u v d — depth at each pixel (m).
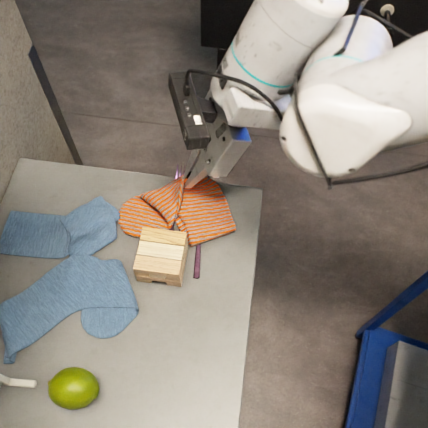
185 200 0.851
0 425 0.688
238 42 0.580
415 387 1.345
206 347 0.747
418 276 1.771
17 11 0.843
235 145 0.671
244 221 0.854
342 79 0.461
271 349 1.633
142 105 2.132
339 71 0.471
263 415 1.534
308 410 1.544
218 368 0.732
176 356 0.739
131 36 2.336
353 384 1.477
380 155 2.029
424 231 1.861
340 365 1.613
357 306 1.712
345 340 1.653
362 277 1.765
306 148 0.487
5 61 0.824
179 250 0.759
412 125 0.442
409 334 1.668
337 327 1.674
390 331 1.539
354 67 0.461
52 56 2.262
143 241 0.765
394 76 0.431
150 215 0.851
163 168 1.975
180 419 0.697
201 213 0.842
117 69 2.231
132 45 2.307
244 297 0.787
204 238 0.818
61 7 2.425
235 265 0.813
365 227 1.864
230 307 0.778
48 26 2.357
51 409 0.700
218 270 0.808
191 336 0.755
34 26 2.355
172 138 2.049
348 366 1.612
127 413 0.699
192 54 2.287
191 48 2.306
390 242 1.835
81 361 0.733
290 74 0.581
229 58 0.601
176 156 2.005
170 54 2.284
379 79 0.439
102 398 0.708
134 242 0.830
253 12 0.550
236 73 0.594
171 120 2.095
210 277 0.802
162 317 0.768
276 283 1.747
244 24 0.570
